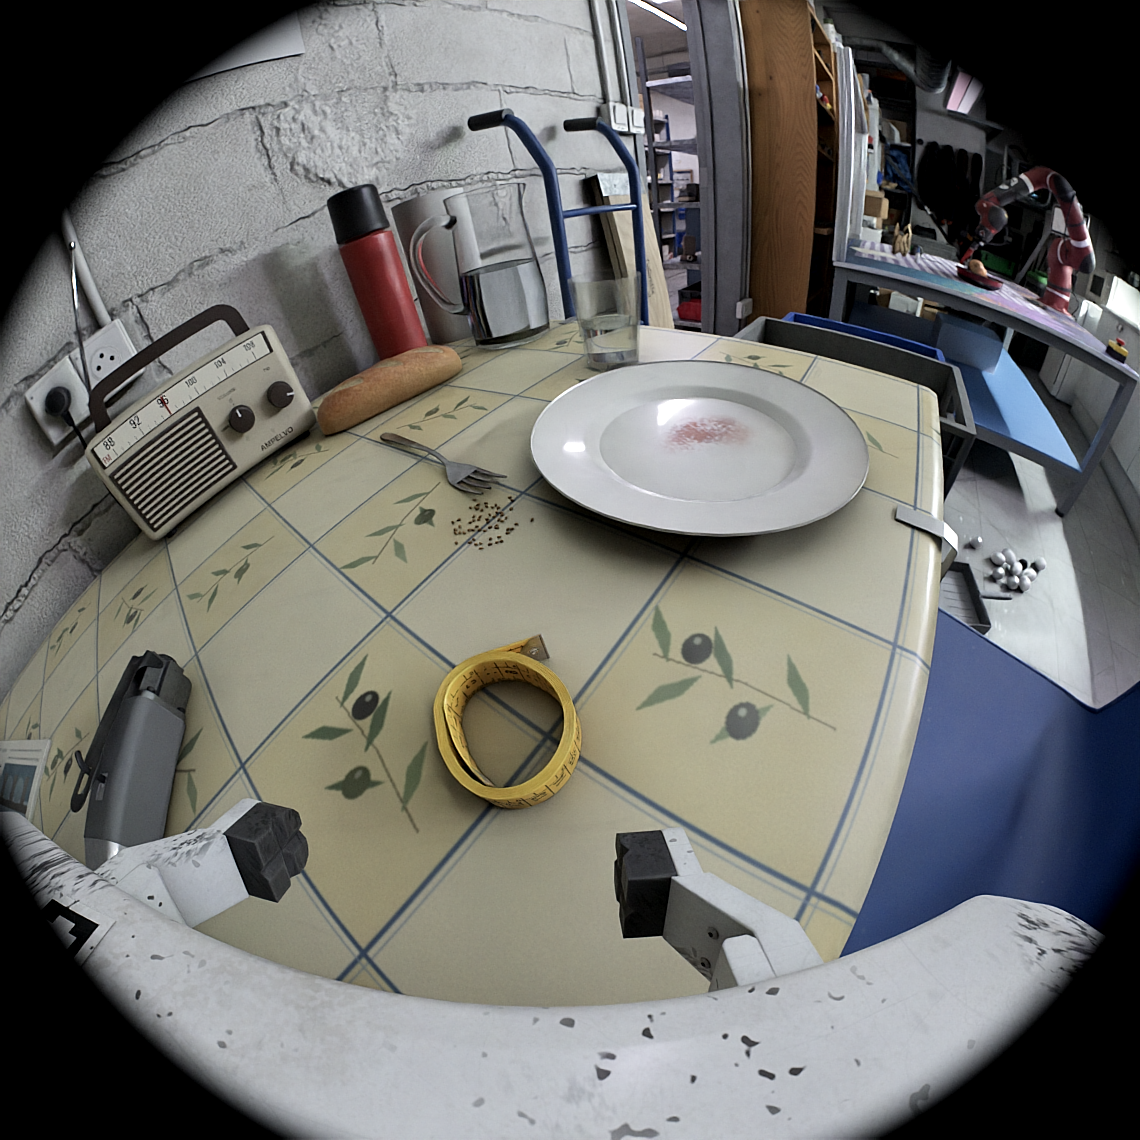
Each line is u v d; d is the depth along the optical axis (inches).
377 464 13.47
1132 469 36.71
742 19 28.47
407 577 9.43
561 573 8.87
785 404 11.59
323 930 4.52
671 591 8.16
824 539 8.51
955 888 10.19
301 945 4.31
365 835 5.61
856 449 9.33
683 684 6.83
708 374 13.25
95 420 9.50
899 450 10.45
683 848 2.84
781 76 35.22
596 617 7.99
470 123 18.36
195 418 12.17
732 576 8.20
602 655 7.42
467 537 10.06
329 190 15.92
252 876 2.39
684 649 7.27
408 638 8.24
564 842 5.38
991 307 33.39
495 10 13.32
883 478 9.67
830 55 34.80
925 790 13.33
